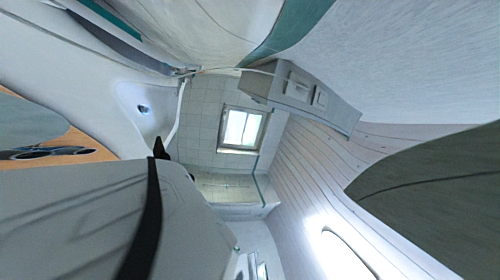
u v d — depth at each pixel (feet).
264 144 7.073
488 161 0.263
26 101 0.597
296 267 3.991
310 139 4.857
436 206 0.284
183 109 4.795
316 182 4.140
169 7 0.573
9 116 0.582
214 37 0.596
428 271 2.005
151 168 0.194
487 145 0.265
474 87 0.817
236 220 6.680
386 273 2.265
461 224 0.275
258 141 7.397
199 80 4.352
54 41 0.731
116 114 0.839
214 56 1.037
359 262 2.418
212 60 1.279
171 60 0.742
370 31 0.413
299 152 5.487
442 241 0.287
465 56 0.568
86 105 0.755
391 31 0.423
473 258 0.277
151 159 0.217
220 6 0.420
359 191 0.358
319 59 0.573
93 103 0.772
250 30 0.459
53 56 0.718
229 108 5.897
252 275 3.216
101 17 0.660
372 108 1.242
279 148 7.204
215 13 0.452
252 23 0.421
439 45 0.499
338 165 3.199
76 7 0.657
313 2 0.326
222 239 0.170
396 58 0.525
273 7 0.355
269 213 7.123
